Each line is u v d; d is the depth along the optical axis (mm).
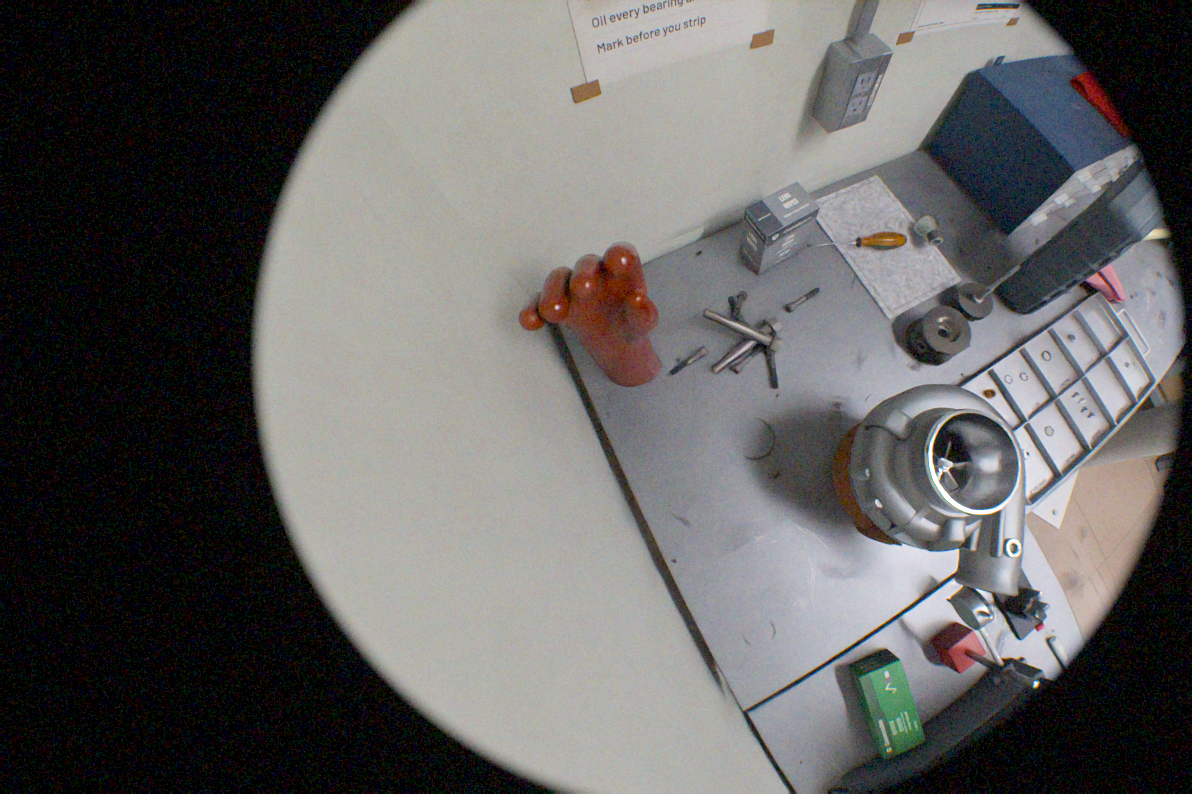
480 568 185
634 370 589
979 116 702
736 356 652
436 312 277
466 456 227
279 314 124
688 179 602
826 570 568
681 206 650
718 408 641
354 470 135
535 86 369
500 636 170
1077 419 648
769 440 627
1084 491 1477
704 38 408
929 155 835
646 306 402
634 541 543
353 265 192
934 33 548
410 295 247
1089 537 1415
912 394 442
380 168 272
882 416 430
